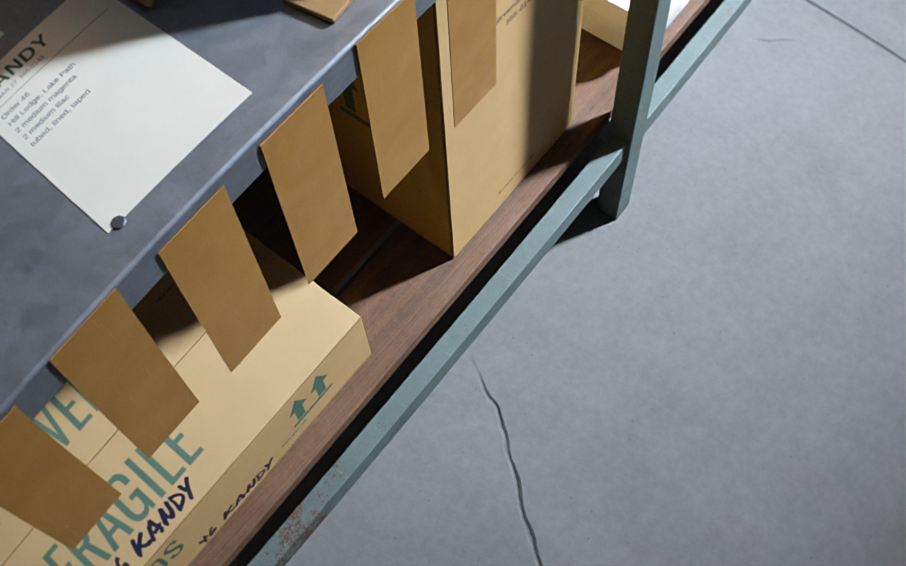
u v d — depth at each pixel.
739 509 1.268
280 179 0.551
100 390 0.515
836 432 1.306
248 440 1.005
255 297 0.605
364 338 1.105
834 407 1.321
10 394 0.453
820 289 1.399
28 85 0.533
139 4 0.555
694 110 1.539
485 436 1.327
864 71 1.567
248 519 1.074
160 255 0.494
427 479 1.304
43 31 0.551
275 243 1.220
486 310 1.193
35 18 0.556
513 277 1.211
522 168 1.218
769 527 1.255
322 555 1.265
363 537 1.274
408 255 1.206
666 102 1.338
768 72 1.569
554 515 1.277
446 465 1.312
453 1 0.595
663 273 1.419
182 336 1.057
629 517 1.271
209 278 0.547
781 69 1.571
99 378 0.507
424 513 1.285
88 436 1.011
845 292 1.395
